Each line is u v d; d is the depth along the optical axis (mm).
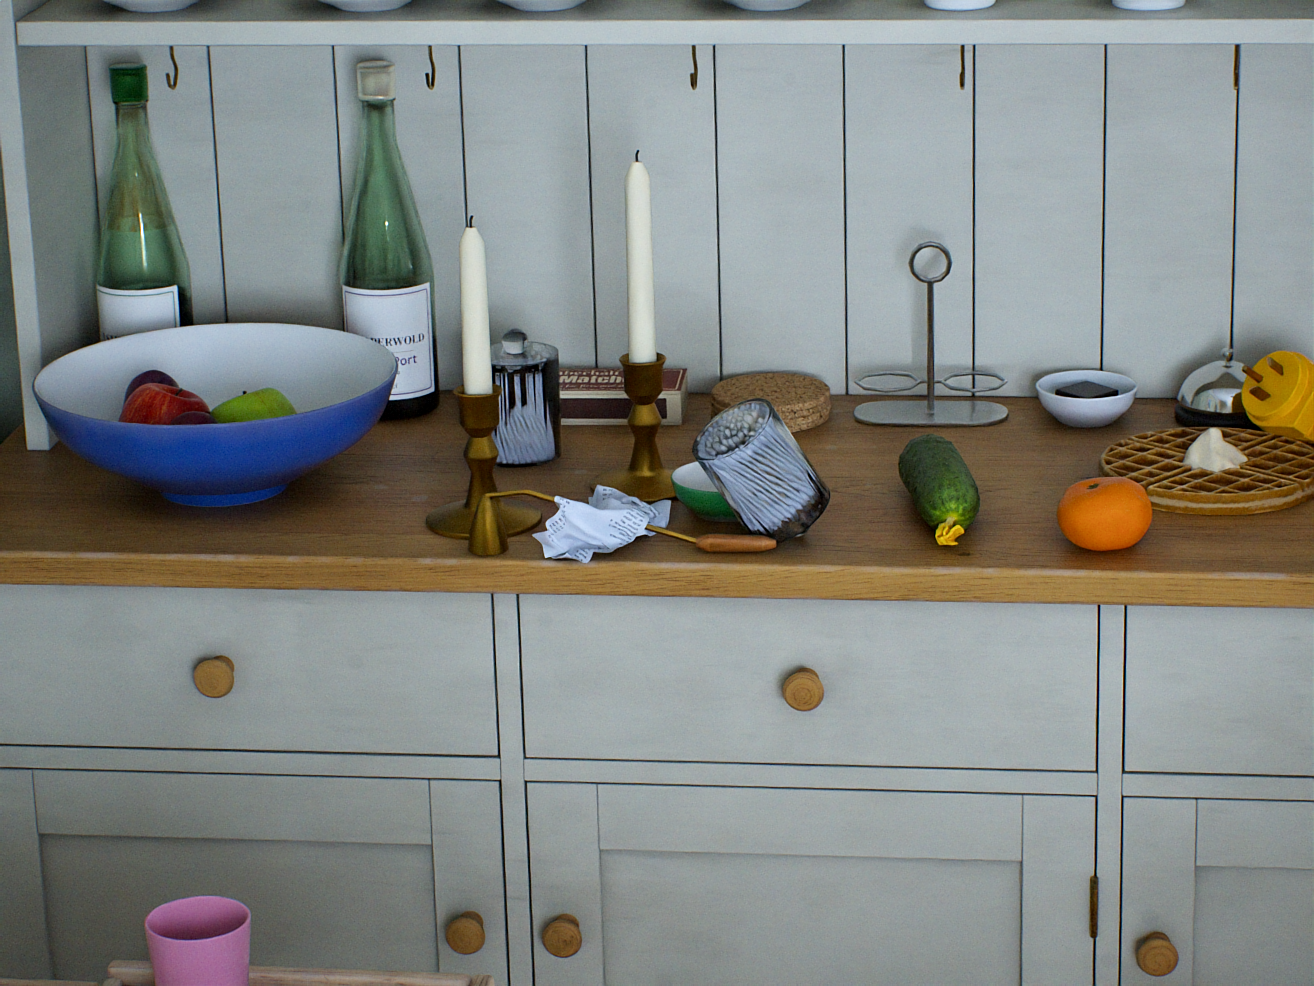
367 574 2632
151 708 2711
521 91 2950
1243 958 2672
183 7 2828
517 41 2750
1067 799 2640
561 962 2736
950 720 2632
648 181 2693
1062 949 2680
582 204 2974
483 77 2950
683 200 2962
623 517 2615
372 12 2795
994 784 2644
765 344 2993
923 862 2680
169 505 2760
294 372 2893
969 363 2976
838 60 2908
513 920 2730
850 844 2674
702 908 2715
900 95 2911
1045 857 2657
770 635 2629
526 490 2620
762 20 2722
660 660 2646
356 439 2732
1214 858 2641
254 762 2715
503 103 2955
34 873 2769
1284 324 2931
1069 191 2919
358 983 2201
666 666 2647
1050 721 2623
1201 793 2626
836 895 2698
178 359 2897
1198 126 2888
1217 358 2947
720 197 2957
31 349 2878
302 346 2894
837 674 2632
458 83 2955
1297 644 2580
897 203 2940
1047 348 2963
